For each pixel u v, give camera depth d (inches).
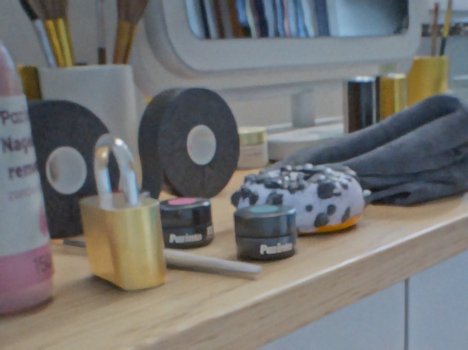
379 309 17.55
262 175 18.06
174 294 13.80
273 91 32.19
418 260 17.59
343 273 15.26
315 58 32.60
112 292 14.10
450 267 19.97
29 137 12.74
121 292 14.07
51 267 13.52
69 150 18.33
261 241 15.51
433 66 41.05
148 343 11.55
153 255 14.10
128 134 23.92
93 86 22.74
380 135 22.08
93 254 14.70
